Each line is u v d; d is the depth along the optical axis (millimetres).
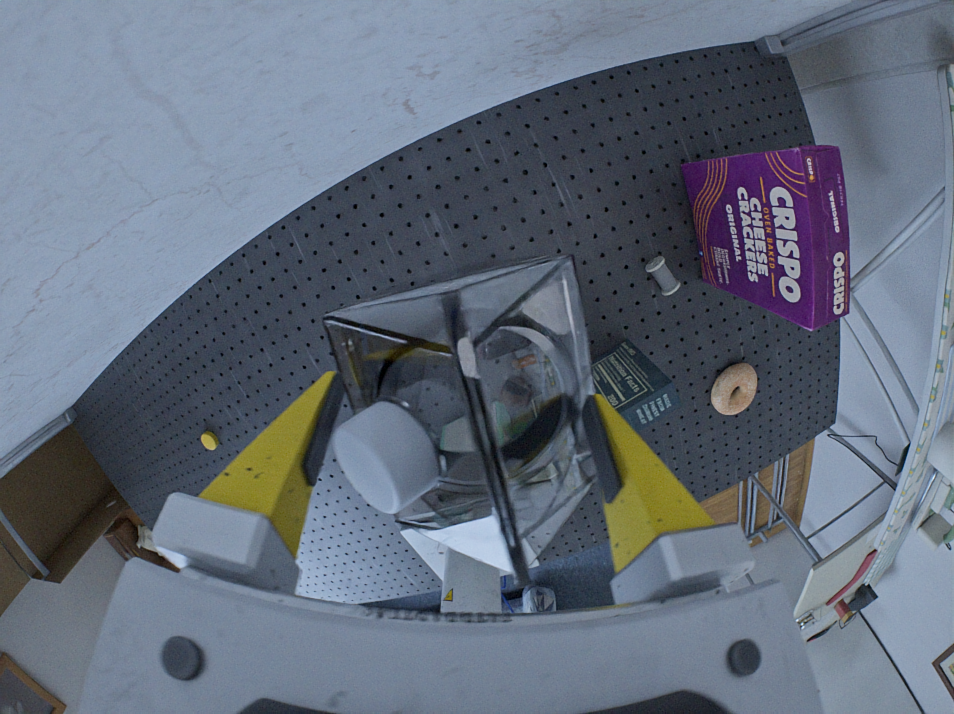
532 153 400
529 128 389
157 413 529
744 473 579
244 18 85
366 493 91
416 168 405
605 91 369
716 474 575
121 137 97
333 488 574
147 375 501
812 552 796
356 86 194
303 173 309
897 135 482
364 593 689
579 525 606
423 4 132
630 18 216
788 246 257
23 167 59
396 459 81
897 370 609
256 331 475
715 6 202
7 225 71
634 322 474
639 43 285
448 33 173
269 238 433
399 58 182
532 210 424
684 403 520
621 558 76
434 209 424
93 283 197
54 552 576
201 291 452
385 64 182
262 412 523
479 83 285
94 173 102
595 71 359
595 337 482
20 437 347
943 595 464
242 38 95
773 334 480
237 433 539
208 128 143
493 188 415
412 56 186
